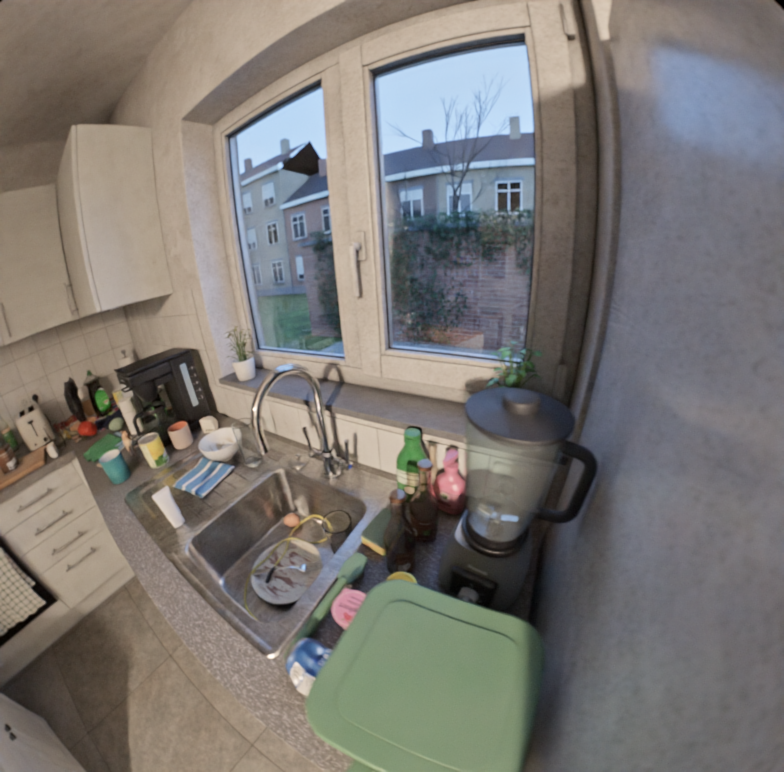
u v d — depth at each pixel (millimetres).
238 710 761
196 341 1061
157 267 939
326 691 206
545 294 531
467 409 357
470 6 316
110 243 750
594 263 473
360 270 711
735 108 52
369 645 248
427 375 747
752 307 81
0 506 619
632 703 91
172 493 731
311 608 453
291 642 396
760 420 74
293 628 416
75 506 954
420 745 159
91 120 773
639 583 149
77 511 962
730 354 101
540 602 425
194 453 913
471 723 172
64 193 655
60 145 776
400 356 770
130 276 852
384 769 142
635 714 83
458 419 674
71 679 623
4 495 627
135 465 847
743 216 77
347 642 253
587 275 489
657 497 162
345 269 753
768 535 55
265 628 413
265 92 605
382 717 184
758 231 68
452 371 708
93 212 658
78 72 423
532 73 348
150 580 471
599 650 163
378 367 813
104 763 356
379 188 620
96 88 580
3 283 656
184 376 987
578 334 545
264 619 566
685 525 119
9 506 659
